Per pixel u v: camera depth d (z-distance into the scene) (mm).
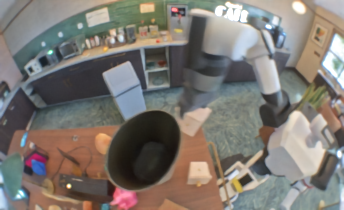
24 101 1487
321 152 195
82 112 1923
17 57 1241
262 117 435
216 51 185
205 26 151
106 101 2088
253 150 1391
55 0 950
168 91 2204
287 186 917
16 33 867
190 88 287
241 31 140
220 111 1872
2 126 747
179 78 2024
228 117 1788
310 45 1879
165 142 513
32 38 1205
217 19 162
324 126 164
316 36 1500
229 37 154
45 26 1200
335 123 712
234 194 604
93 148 600
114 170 306
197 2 1565
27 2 602
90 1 1247
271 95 362
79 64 1496
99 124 1756
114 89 1252
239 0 1500
